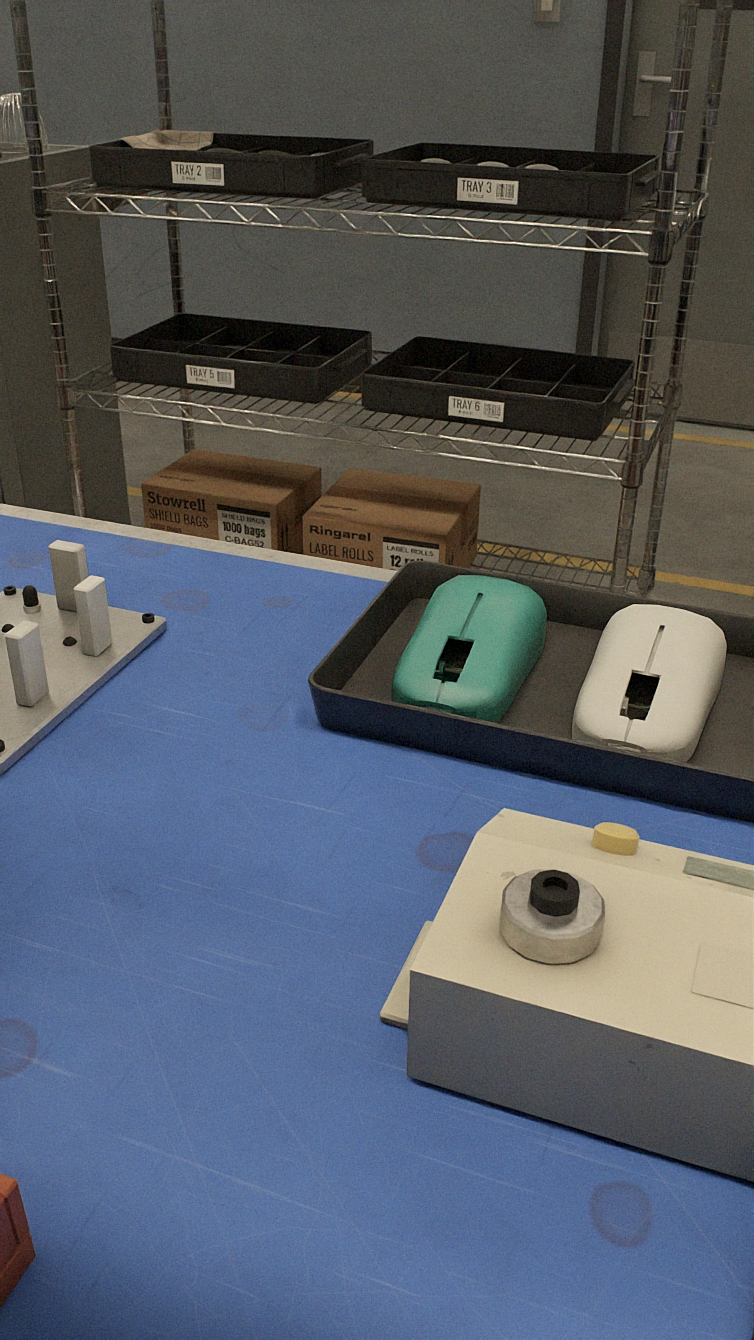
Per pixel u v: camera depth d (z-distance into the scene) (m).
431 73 3.354
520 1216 0.325
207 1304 0.302
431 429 3.610
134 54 3.645
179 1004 0.393
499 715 0.538
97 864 0.456
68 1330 0.295
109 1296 0.303
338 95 3.480
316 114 3.532
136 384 4.010
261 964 0.410
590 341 3.552
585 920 0.341
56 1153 0.341
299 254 3.770
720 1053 0.313
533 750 0.501
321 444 3.481
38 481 2.369
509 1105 0.353
